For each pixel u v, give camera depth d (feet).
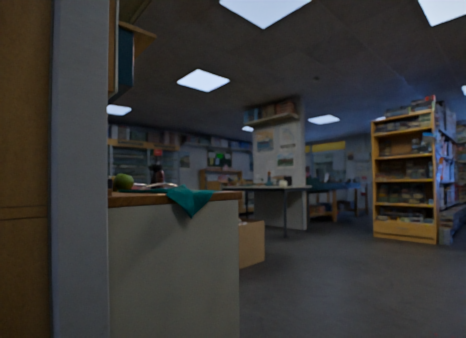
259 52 9.944
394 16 7.707
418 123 11.308
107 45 1.970
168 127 22.938
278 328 4.772
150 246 2.235
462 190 15.844
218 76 12.142
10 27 1.817
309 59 10.534
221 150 28.573
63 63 1.770
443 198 11.965
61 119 1.757
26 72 1.880
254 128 17.770
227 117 19.746
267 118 15.536
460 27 8.178
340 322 4.921
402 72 11.749
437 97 15.233
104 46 1.955
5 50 1.797
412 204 11.438
